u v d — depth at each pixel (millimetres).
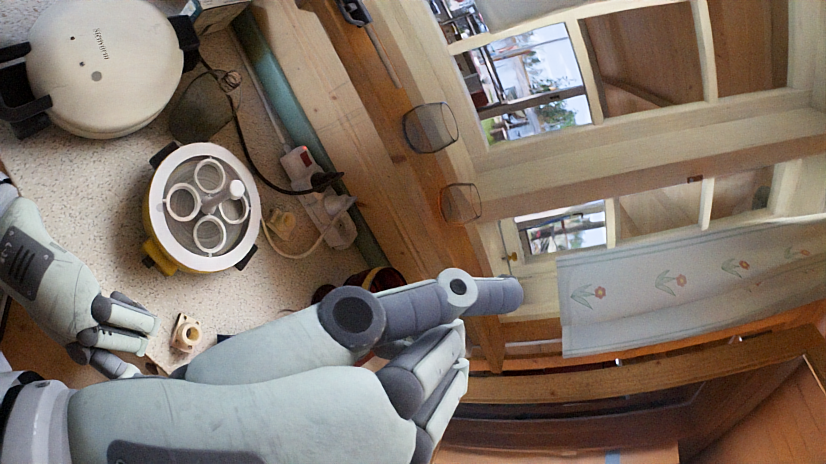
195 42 296
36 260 88
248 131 451
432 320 102
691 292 329
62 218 188
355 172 559
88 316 110
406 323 96
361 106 474
